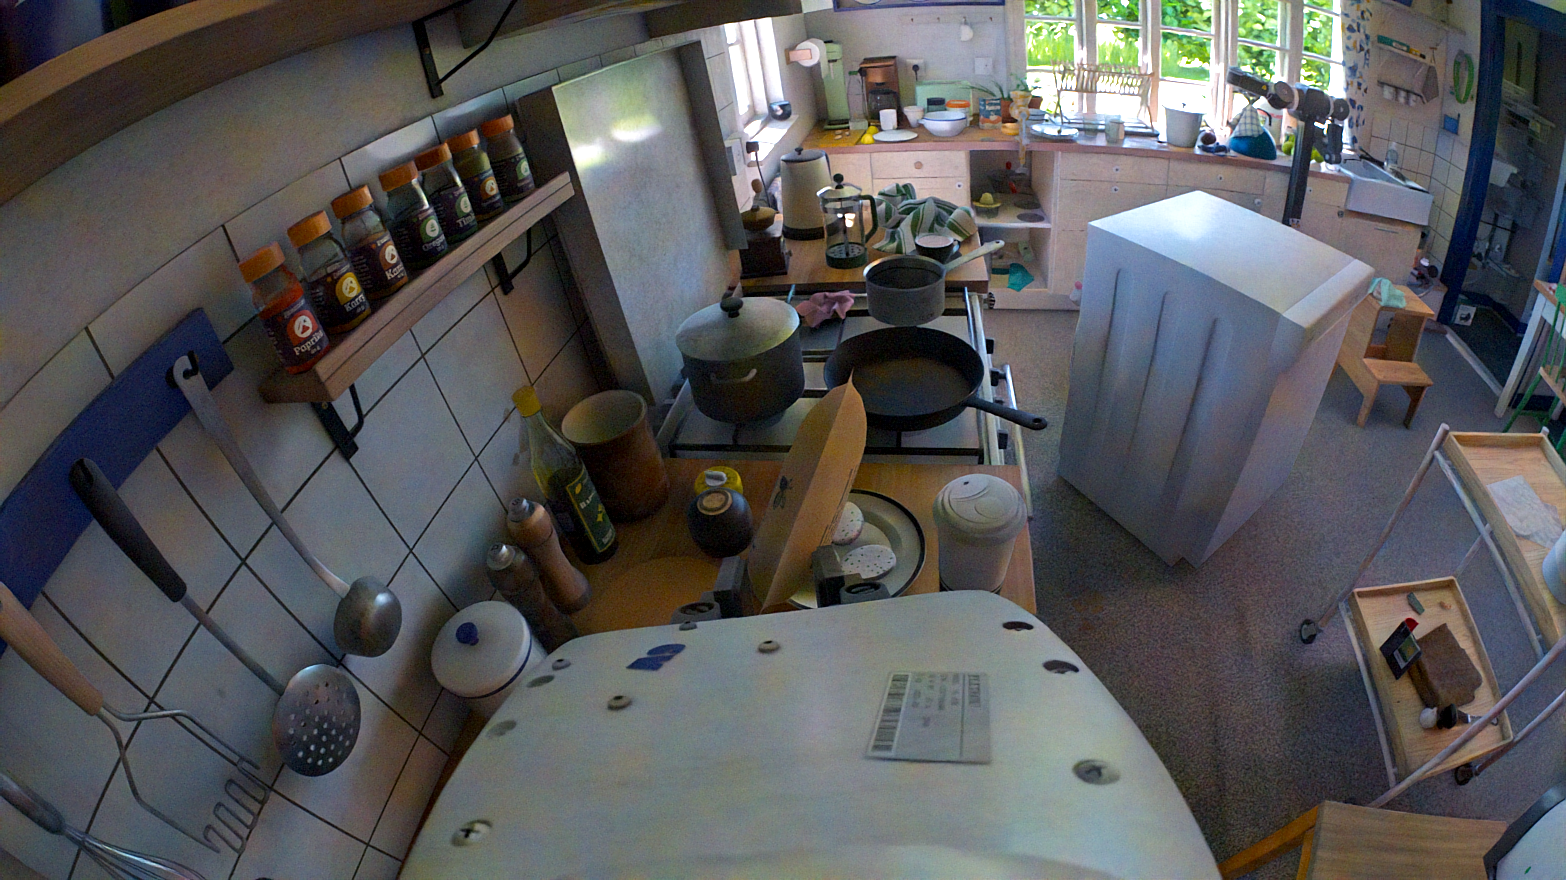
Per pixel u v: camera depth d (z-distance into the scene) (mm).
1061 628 1510
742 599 169
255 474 369
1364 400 1774
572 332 907
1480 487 646
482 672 534
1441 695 760
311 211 439
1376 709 867
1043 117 2401
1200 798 1051
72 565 222
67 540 212
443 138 598
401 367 575
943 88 2533
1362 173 2133
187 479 332
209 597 343
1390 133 2038
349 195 425
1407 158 2071
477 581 693
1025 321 2715
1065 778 53
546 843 50
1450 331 2143
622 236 921
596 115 826
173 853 240
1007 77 2605
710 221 1287
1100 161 2218
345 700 421
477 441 701
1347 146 2123
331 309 422
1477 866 240
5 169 112
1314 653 1224
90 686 193
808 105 2719
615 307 827
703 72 1123
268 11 214
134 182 260
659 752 67
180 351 311
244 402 388
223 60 255
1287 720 1115
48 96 98
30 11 78
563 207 739
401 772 528
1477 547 891
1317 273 1119
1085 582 1607
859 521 794
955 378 1010
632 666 98
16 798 103
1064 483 1914
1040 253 2795
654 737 71
